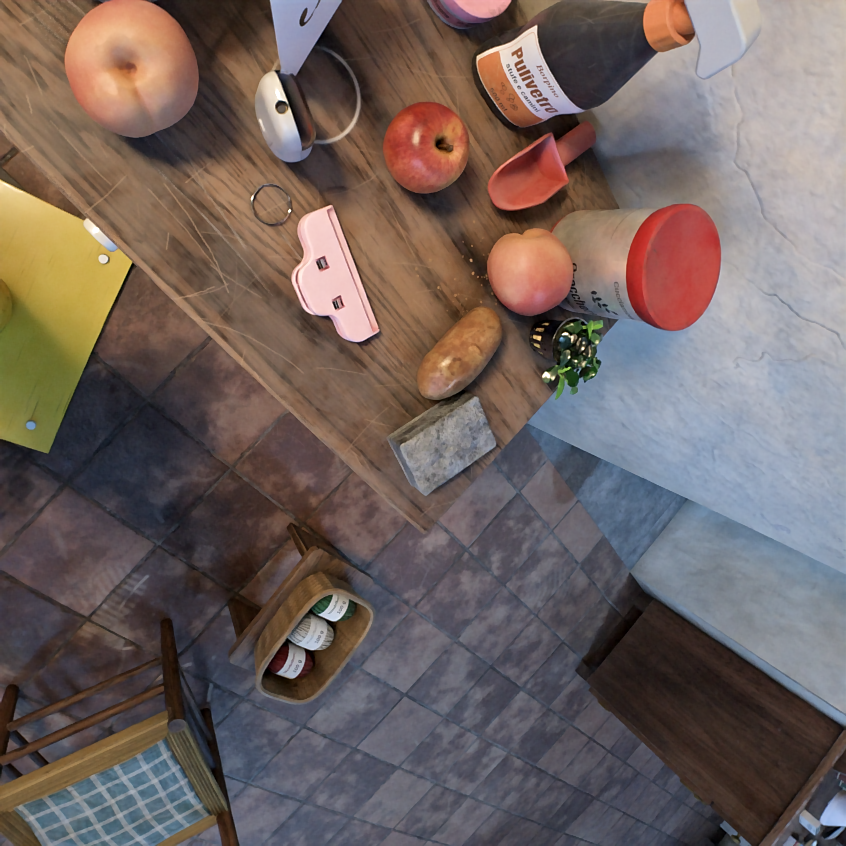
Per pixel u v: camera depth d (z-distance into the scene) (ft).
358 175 1.407
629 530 6.742
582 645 7.007
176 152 1.189
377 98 1.368
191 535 4.060
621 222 1.501
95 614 3.863
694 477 3.301
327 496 4.547
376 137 1.399
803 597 5.524
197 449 3.900
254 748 4.929
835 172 1.243
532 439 5.466
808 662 5.091
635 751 8.863
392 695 5.585
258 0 1.168
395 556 5.062
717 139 1.431
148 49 0.904
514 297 1.537
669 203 1.758
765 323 1.841
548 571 6.199
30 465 3.381
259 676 3.526
